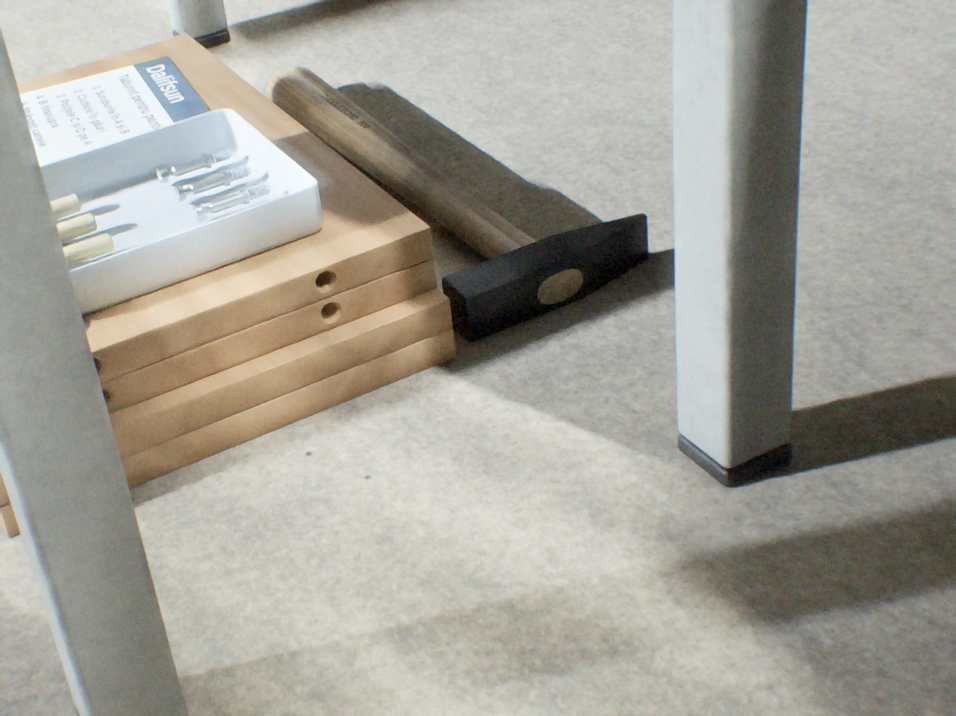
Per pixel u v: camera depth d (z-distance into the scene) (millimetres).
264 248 621
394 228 626
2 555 578
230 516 578
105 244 628
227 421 608
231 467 604
